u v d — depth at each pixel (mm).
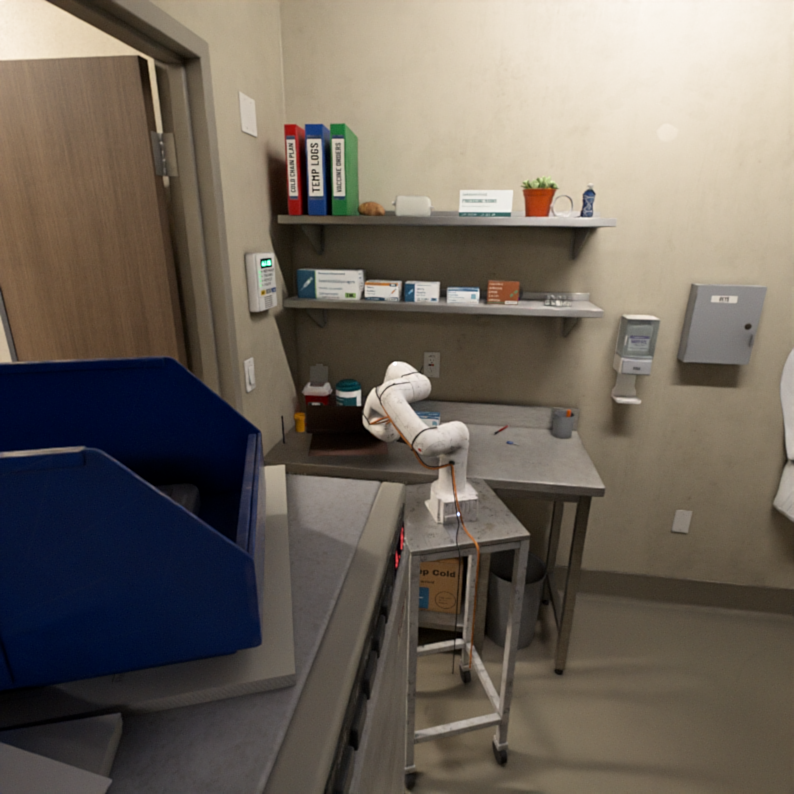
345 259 2112
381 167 1976
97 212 1483
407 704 1484
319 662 236
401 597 381
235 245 1634
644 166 1843
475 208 1779
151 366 304
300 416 2093
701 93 1747
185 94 1377
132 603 199
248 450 309
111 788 182
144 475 327
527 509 2363
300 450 1943
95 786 160
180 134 1411
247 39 1631
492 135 1883
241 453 338
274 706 214
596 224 1685
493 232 1992
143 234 1484
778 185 1801
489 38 1786
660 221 1893
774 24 1658
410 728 1519
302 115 1958
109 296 1565
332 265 2129
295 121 1968
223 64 1492
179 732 202
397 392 1416
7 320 1643
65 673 202
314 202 1787
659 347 2040
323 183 1762
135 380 307
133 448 320
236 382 1672
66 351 1651
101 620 198
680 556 2324
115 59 1340
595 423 2181
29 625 192
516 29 1766
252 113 1687
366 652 255
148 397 312
